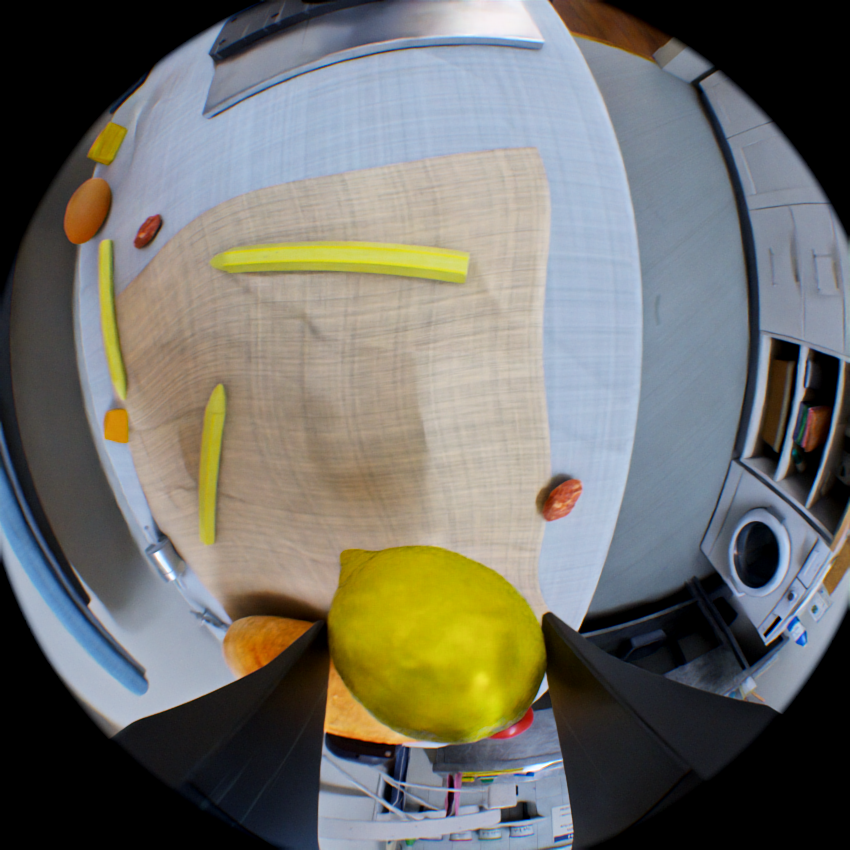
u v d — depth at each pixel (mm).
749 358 893
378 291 118
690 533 1241
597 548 160
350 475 149
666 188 704
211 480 148
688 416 1022
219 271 116
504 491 147
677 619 1260
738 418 999
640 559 1304
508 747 761
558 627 67
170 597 239
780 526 637
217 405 131
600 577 1350
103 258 98
